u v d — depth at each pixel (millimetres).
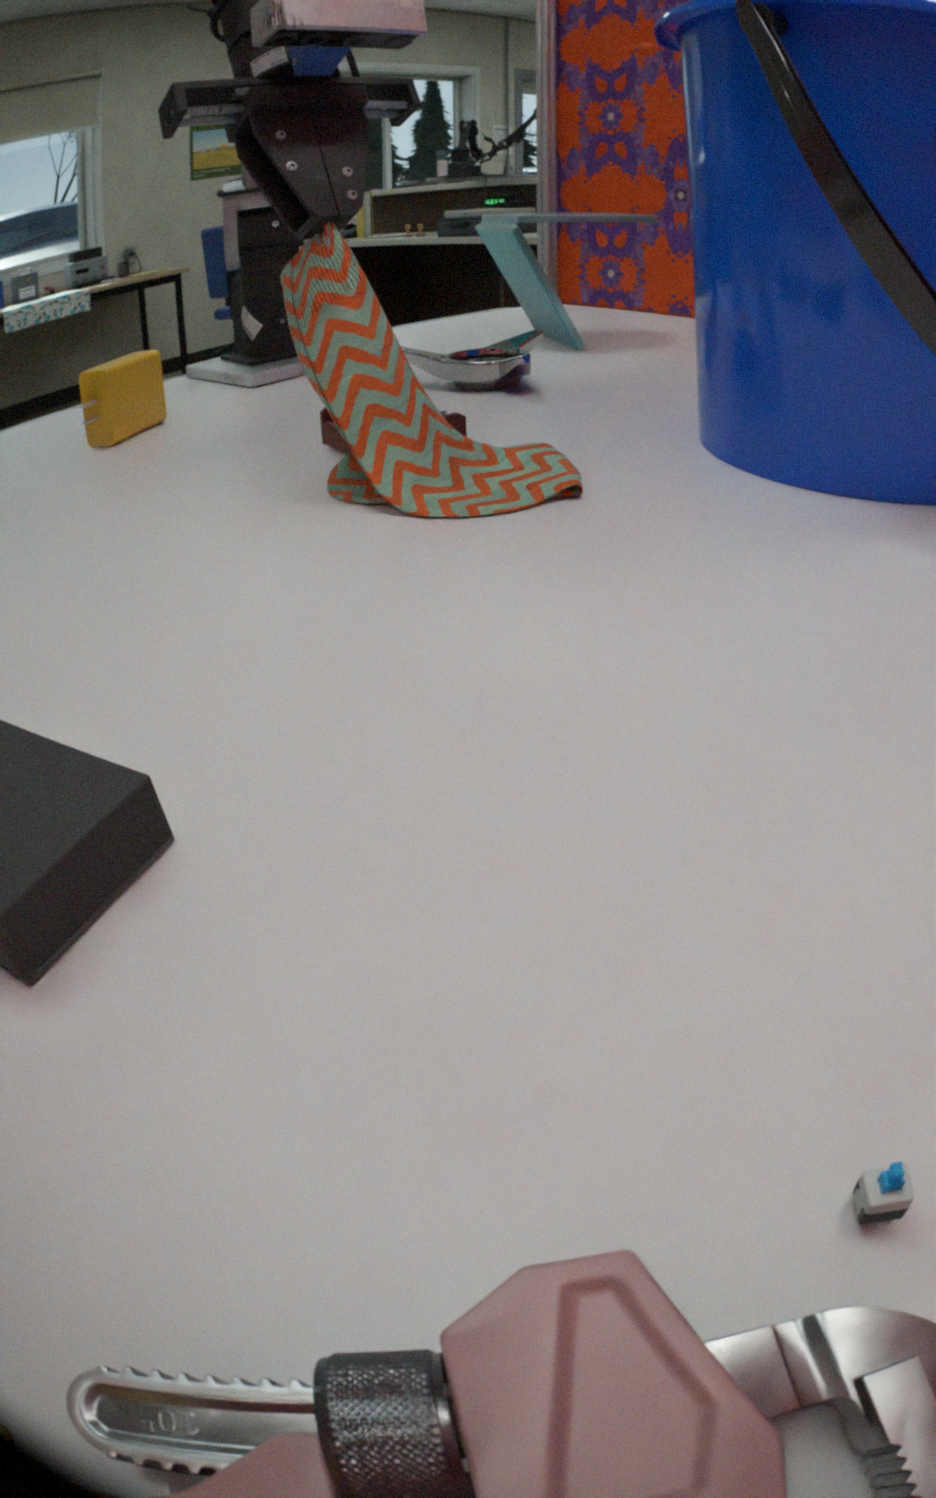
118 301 4955
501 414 616
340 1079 161
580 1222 135
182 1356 100
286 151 384
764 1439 79
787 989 184
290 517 442
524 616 341
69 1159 133
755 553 395
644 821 236
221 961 187
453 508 440
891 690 293
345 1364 87
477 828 233
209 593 363
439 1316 116
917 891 209
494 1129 153
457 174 4266
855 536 415
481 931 201
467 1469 77
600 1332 96
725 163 422
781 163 395
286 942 194
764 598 355
